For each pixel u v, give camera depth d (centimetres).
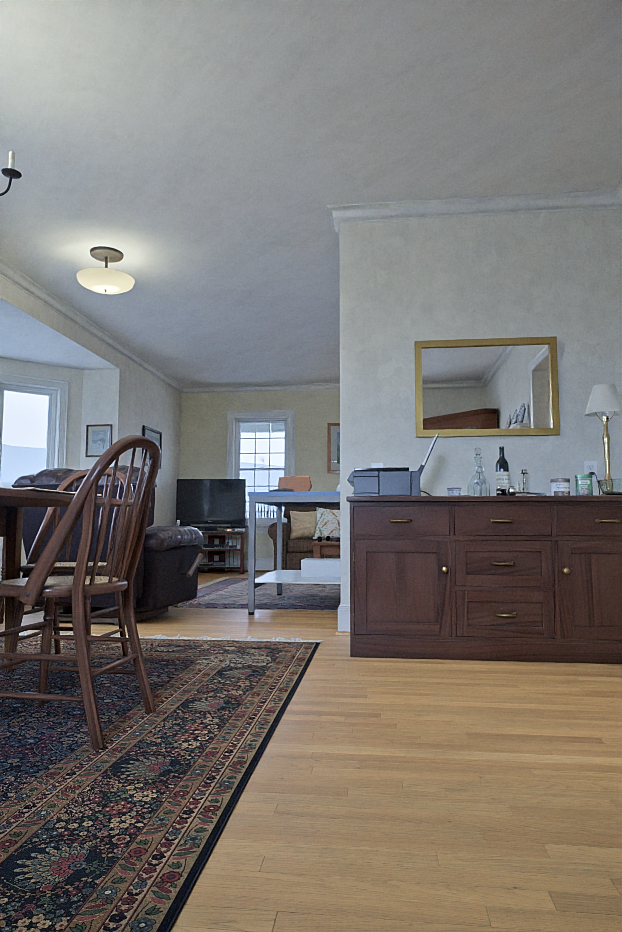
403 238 388.2
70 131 315.6
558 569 298.0
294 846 125.7
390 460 376.3
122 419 701.1
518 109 298.3
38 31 251.6
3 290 481.3
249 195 376.7
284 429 896.0
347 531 375.3
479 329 377.4
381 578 308.1
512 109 298.3
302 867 118.0
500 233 381.4
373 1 236.9
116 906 105.0
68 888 110.1
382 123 308.9
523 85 282.1
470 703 226.6
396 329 383.3
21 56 265.1
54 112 301.1
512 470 367.4
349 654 312.0
